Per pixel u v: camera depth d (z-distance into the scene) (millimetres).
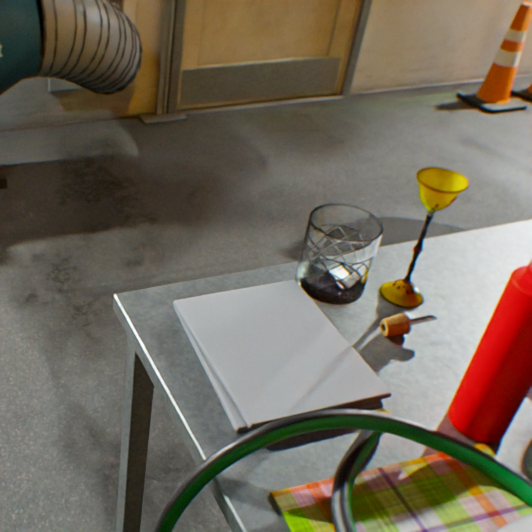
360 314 807
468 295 845
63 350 2024
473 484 622
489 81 3561
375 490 612
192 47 3199
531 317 575
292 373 704
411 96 3665
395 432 630
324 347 737
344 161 3044
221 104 3429
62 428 1794
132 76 2732
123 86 2746
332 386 692
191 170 2918
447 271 883
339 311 810
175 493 627
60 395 1884
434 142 3236
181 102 3347
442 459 642
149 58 3175
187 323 760
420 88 3760
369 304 823
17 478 1667
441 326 797
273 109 3453
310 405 671
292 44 3373
